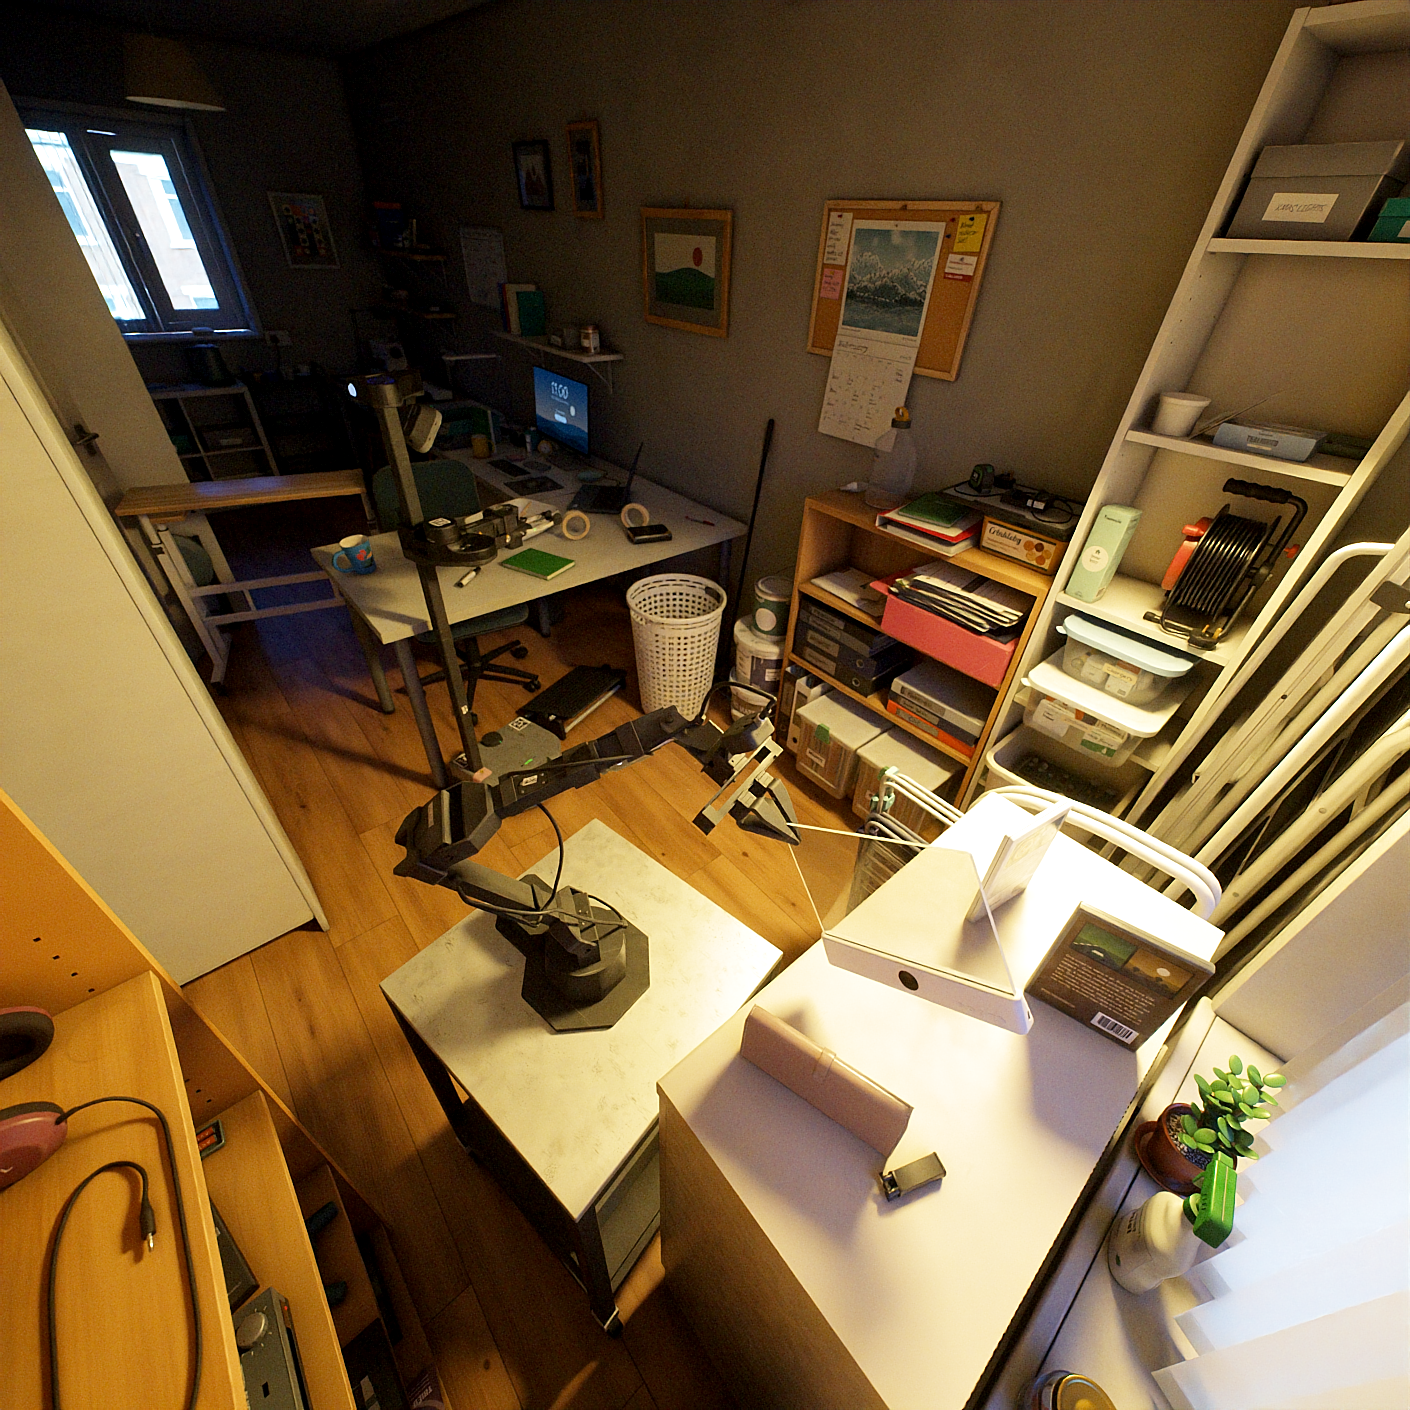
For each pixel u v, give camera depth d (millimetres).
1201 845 1670
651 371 2800
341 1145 1457
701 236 2294
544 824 2248
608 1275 1035
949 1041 794
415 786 2371
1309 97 1090
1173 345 1235
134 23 3434
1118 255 1437
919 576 1794
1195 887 1031
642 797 2375
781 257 2094
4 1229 529
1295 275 1225
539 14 2527
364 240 4467
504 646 2970
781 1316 706
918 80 1612
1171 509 1508
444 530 1623
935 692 1974
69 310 2393
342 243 4399
